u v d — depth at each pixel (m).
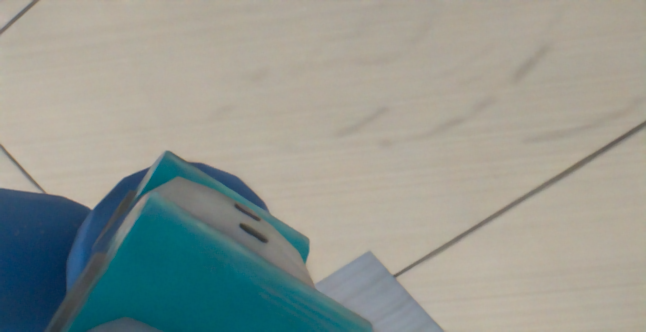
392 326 0.857
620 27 0.752
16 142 0.832
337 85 0.788
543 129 0.786
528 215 0.813
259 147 0.813
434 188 0.812
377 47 0.774
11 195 0.102
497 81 0.775
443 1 0.756
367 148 0.805
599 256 0.821
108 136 0.822
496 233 0.822
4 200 0.100
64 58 0.800
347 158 0.809
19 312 0.096
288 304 0.062
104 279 0.056
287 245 0.083
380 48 0.774
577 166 0.797
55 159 0.834
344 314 0.065
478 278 0.839
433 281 0.843
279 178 0.821
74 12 0.785
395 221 0.826
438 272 0.840
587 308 0.840
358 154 0.807
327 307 0.064
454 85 0.779
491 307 0.848
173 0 0.774
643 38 0.753
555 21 0.754
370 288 0.846
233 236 0.070
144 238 0.058
